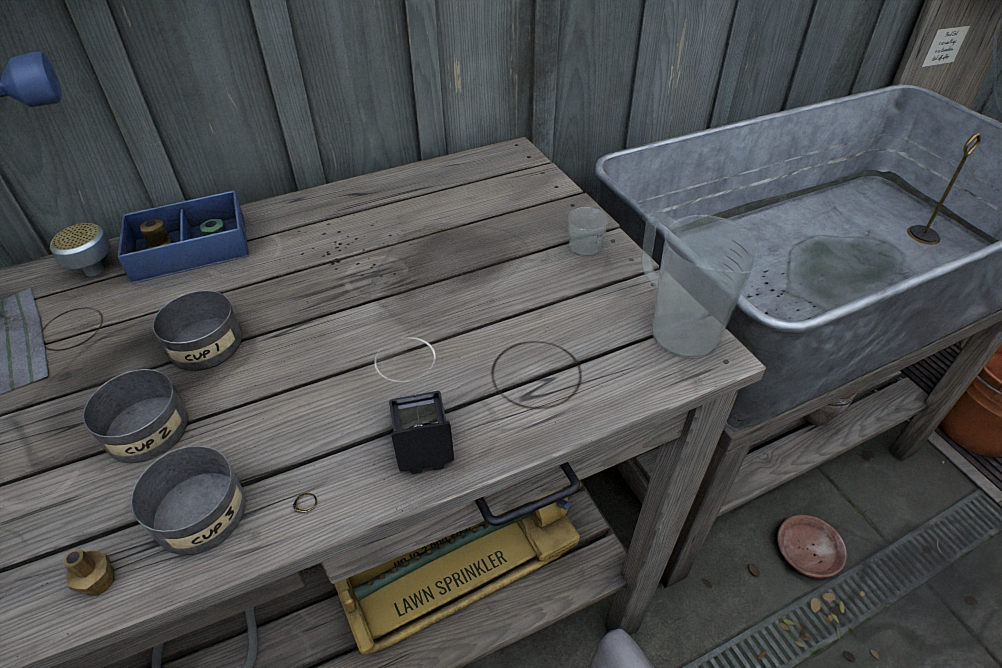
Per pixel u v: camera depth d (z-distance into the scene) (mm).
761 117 1167
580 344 693
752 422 940
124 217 810
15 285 781
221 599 509
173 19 740
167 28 744
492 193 914
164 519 540
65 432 612
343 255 813
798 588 1324
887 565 1353
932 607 1283
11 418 625
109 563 499
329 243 832
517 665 1225
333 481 571
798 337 794
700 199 1225
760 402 900
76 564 469
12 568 517
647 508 912
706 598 1313
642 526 948
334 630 1028
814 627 1270
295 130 889
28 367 675
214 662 990
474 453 592
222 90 819
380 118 943
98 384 663
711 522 1164
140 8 717
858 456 1562
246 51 801
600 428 611
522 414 624
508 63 973
